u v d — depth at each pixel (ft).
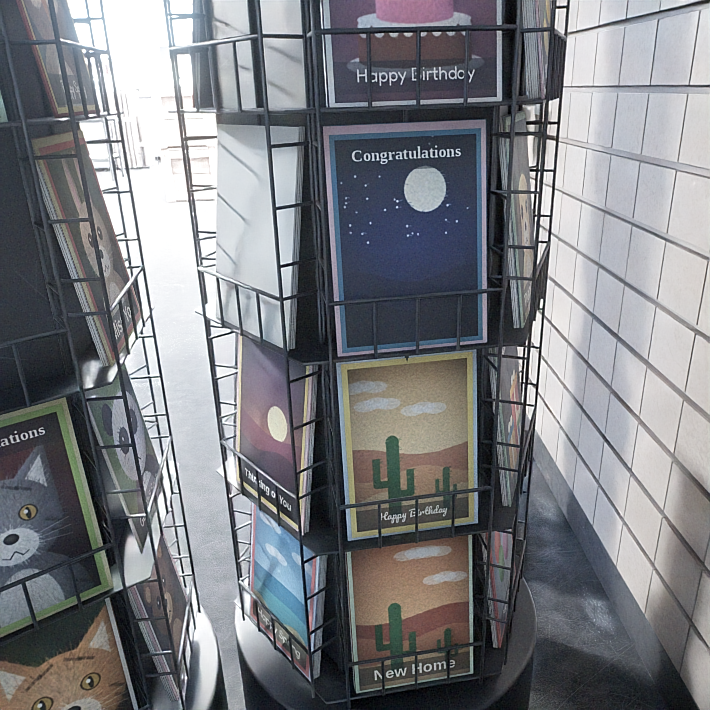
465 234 1.701
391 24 1.467
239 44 1.747
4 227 1.497
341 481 2.001
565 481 4.719
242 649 2.514
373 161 1.618
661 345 3.084
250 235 1.843
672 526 3.083
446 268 1.715
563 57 1.969
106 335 1.714
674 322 2.953
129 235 14.899
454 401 1.926
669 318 2.997
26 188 1.491
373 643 2.160
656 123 3.040
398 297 1.665
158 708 2.170
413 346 1.754
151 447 2.258
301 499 1.988
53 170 1.576
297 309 1.880
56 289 1.514
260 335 1.821
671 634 3.098
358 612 2.121
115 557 1.948
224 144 1.886
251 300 1.888
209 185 2.030
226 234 1.948
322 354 1.746
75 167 1.742
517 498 2.058
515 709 2.421
